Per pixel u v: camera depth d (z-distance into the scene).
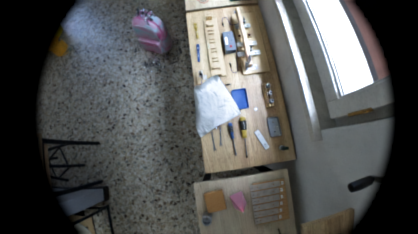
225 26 0.905
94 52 1.773
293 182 0.858
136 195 1.490
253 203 0.725
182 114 1.629
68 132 1.603
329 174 0.544
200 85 0.807
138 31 1.450
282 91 0.860
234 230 0.715
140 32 1.458
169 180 1.516
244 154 0.778
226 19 0.914
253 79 0.846
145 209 1.466
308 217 0.712
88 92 1.682
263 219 0.711
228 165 0.769
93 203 1.257
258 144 0.786
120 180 1.515
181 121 1.616
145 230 1.428
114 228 1.427
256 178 0.757
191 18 0.917
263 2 0.891
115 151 1.566
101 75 1.717
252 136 0.793
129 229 1.428
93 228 1.159
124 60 1.745
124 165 1.542
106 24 1.844
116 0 1.916
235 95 0.828
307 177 0.704
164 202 1.479
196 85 0.842
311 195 0.678
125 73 1.716
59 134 1.599
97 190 1.357
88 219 1.167
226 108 0.804
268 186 0.738
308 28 0.585
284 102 0.823
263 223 0.708
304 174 0.730
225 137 0.793
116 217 1.448
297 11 0.630
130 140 1.586
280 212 0.716
